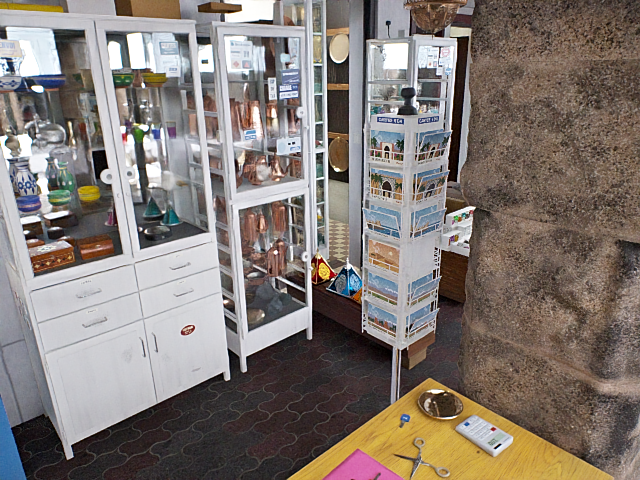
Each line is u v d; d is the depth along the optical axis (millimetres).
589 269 1051
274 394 2662
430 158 1491
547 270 1122
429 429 1199
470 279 1330
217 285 2550
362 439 1170
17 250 1863
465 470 1075
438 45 3329
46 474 2156
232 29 2247
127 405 2356
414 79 3240
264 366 2914
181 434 2379
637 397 1099
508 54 1063
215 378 2808
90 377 2191
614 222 985
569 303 1107
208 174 2348
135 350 2312
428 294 1698
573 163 1017
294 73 2558
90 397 2214
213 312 2573
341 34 4873
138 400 2391
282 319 2941
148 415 2515
